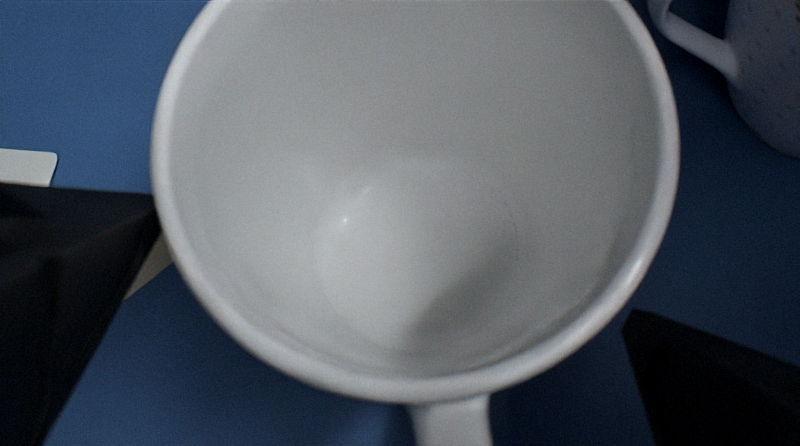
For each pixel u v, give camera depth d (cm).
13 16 27.3
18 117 24.5
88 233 7.8
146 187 21.8
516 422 15.5
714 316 15.4
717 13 20.2
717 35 19.8
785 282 15.3
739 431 6.6
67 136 23.6
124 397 18.2
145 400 18.0
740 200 16.9
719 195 17.2
